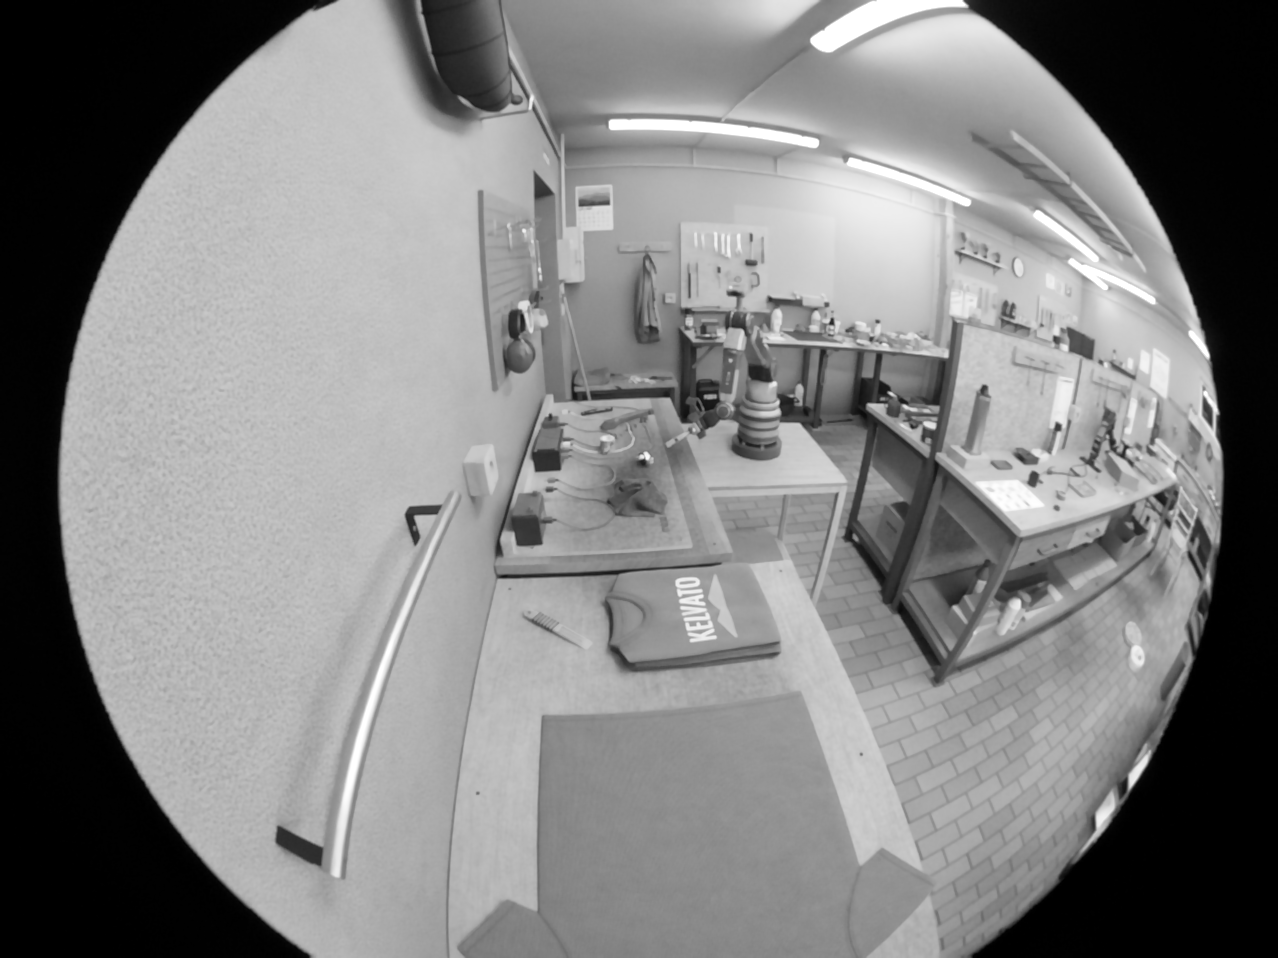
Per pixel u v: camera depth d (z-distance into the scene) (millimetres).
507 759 673
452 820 544
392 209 503
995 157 1377
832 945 292
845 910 355
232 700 196
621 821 570
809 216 3438
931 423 1756
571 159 3084
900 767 1255
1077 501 1238
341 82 240
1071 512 1173
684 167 3189
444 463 805
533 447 1578
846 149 2446
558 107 1913
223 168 137
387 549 550
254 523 278
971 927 357
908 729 1405
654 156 3124
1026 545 1195
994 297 3735
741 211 3415
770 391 1655
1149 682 812
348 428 460
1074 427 1655
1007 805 880
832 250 3605
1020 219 2537
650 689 826
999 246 3458
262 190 211
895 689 1606
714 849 514
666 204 3360
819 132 2168
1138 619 1327
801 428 2031
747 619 941
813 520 2789
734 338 1321
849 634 1933
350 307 440
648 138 2804
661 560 1133
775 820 550
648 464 1544
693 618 948
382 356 544
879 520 2476
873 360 4173
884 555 2193
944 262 3466
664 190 3294
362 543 482
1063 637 1551
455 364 872
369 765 378
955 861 766
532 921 382
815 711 747
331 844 172
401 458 615
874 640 1877
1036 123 623
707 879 463
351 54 216
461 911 376
